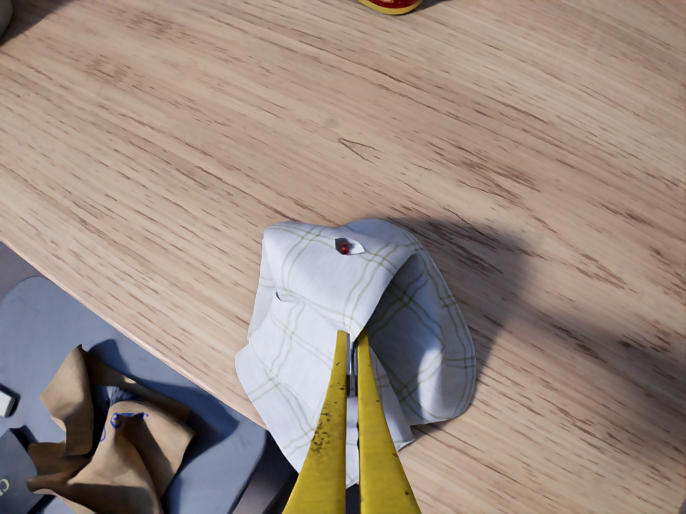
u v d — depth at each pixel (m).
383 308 0.228
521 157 0.284
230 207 0.277
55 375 0.497
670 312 0.249
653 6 0.331
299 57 0.313
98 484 0.458
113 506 0.470
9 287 1.054
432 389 0.221
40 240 0.274
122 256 0.269
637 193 0.274
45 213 0.280
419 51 0.313
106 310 0.258
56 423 0.511
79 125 0.302
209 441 0.504
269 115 0.298
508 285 0.257
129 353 0.538
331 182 0.281
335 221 0.272
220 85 0.308
